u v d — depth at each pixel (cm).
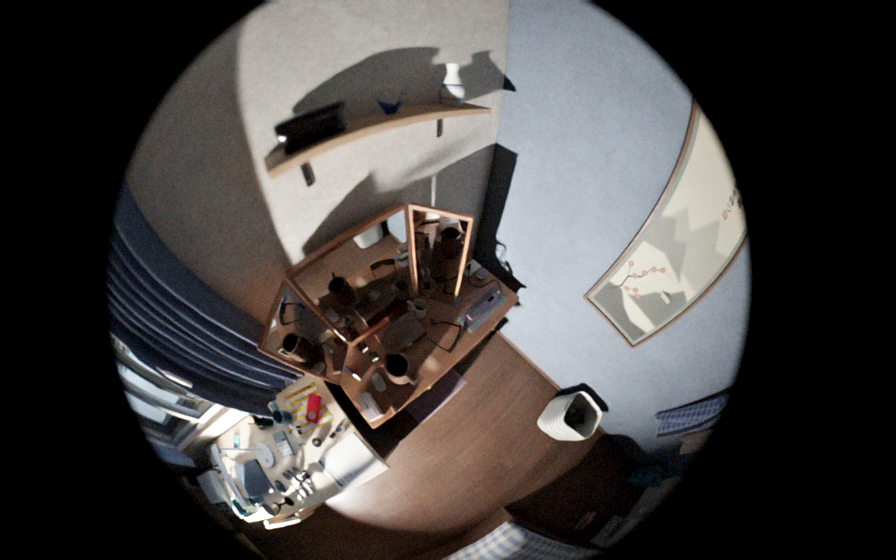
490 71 47.1
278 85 20.1
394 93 39.1
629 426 80.3
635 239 50.1
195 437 35.9
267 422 69.0
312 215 49.8
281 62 15.9
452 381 118.7
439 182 76.0
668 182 27.3
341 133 30.6
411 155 58.7
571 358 116.6
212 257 32.0
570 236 78.8
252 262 43.1
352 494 97.2
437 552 55.4
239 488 36.6
